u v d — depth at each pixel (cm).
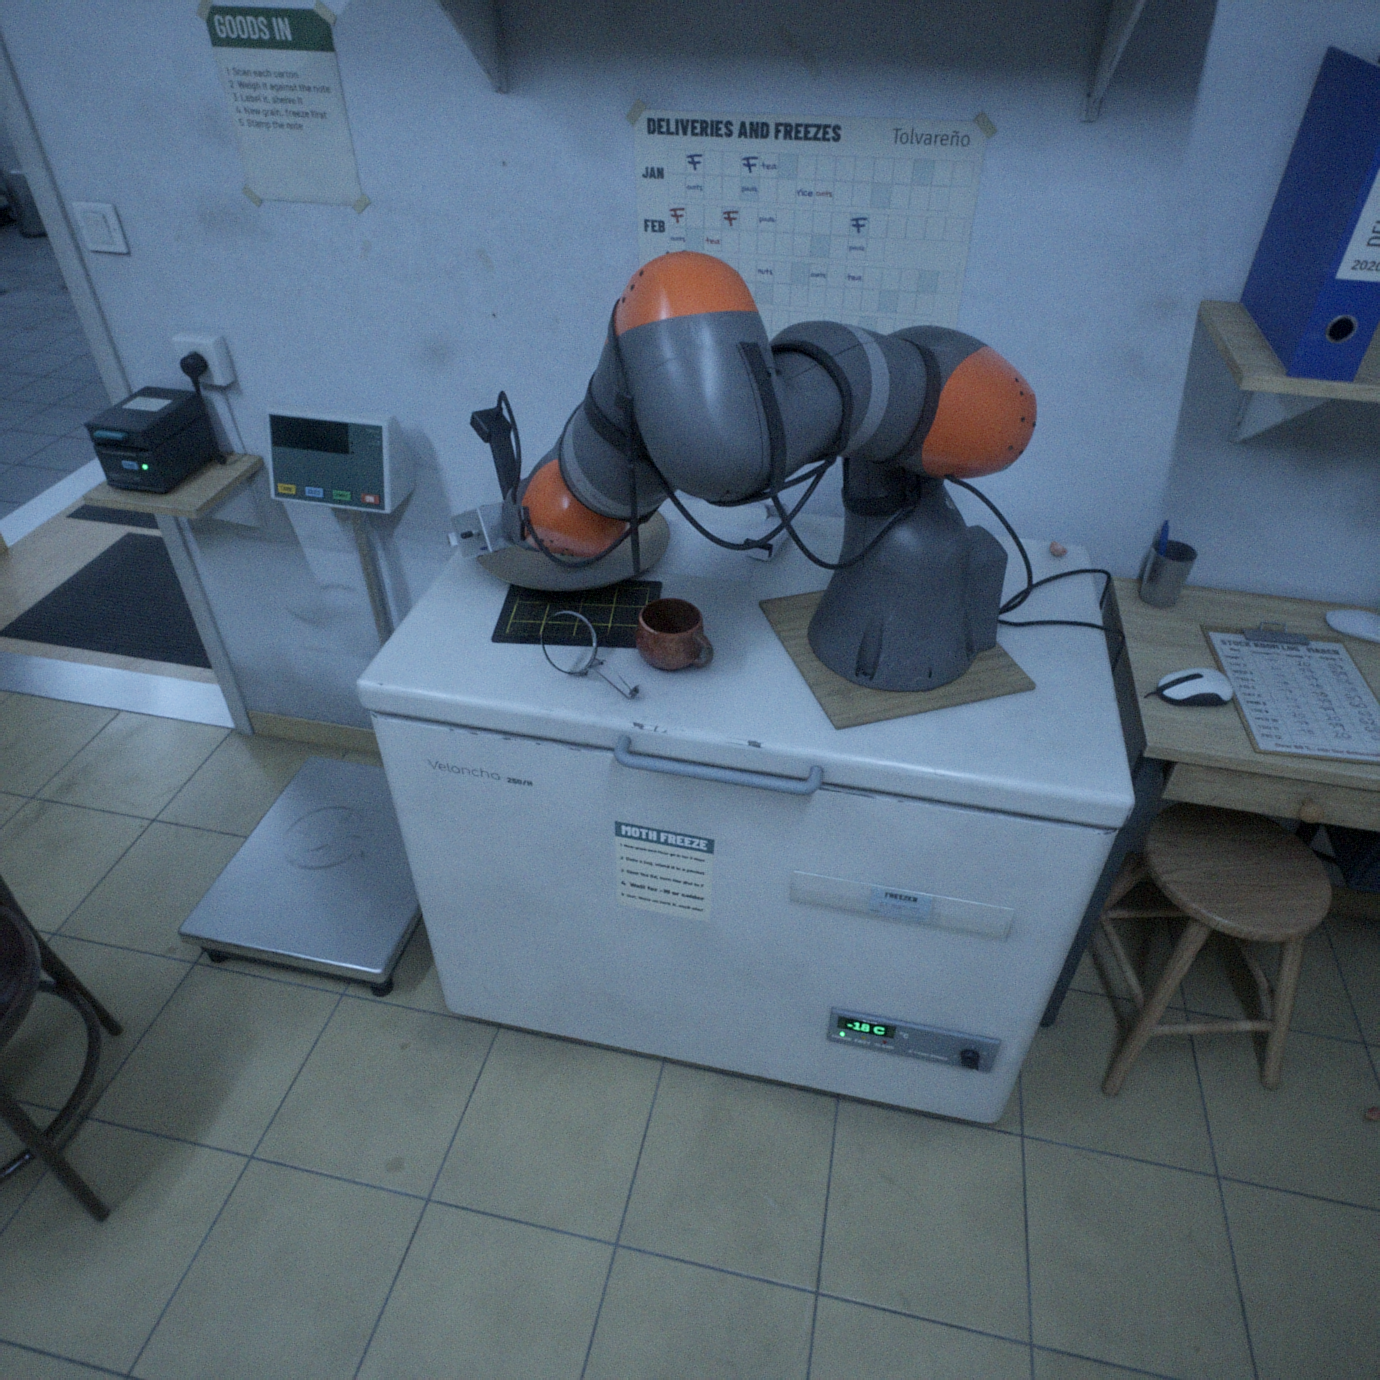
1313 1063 185.9
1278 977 169.1
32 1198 164.8
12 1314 151.5
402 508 200.7
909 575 126.4
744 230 153.4
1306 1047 188.4
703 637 134.1
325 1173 168.4
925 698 133.1
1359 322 117.3
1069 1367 147.3
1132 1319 152.4
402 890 201.0
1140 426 159.0
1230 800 145.0
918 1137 174.2
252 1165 169.3
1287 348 123.7
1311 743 141.0
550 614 148.6
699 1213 163.9
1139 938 207.6
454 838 153.6
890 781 126.1
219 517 196.6
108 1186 166.4
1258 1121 177.0
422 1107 177.5
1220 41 126.8
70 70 160.6
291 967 195.3
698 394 83.6
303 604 223.2
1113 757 125.9
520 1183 167.4
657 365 84.7
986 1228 162.5
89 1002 178.7
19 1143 171.9
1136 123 134.2
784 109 142.2
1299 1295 155.2
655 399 85.5
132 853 222.9
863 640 133.2
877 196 146.4
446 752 141.6
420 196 161.0
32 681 269.6
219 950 197.2
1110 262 145.3
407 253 167.4
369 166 159.8
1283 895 160.0
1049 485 168.4
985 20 130.7
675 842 142.9
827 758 126.3
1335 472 156.9
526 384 177.7
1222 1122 176.8
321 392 187.9
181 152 165.0
